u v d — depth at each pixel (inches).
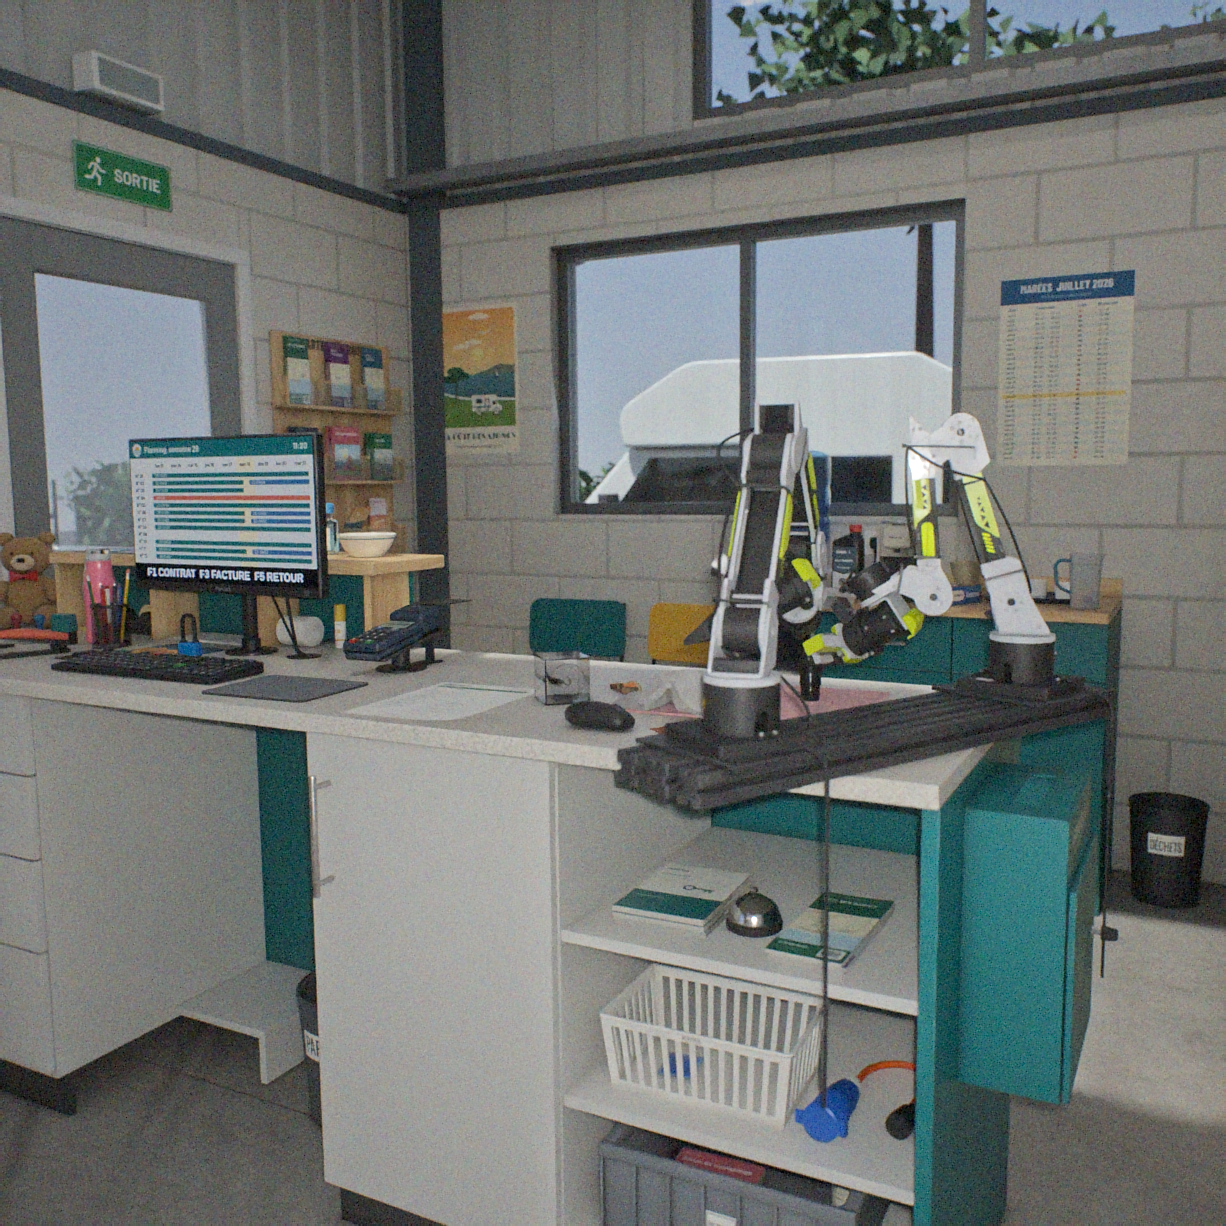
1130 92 138.62
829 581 150.63
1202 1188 81.03
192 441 94.07
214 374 154.04
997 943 58.94
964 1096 62.82
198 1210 79.57
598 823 70.31
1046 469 145.67
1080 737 129.40
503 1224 69.82
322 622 103.37
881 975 60.14
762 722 55.82
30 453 130.64
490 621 188.12
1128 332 139.57
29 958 89.36
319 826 73.57
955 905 58.10
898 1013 77.68
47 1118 91.30
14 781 87.96
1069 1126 88.91
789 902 70.61
